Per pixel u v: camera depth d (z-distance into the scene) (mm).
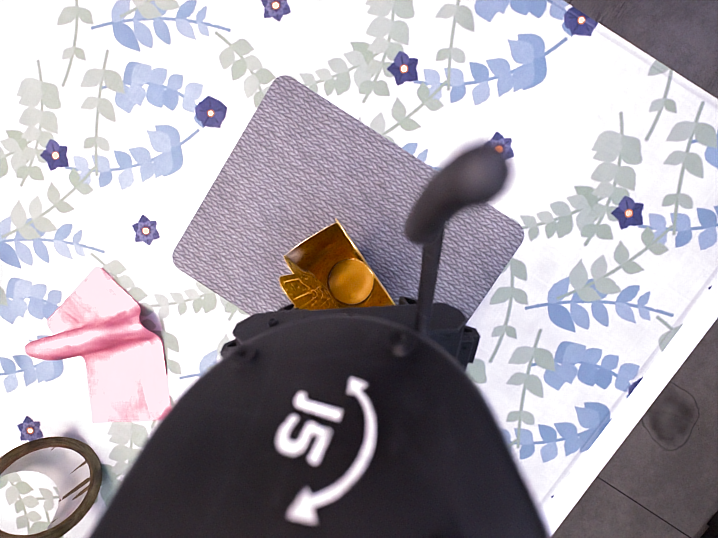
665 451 1041
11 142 335
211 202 325
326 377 53
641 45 966
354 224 320
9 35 327
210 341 339
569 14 303
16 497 361
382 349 57
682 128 305
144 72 324
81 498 321
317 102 314
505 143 313
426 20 309
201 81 322
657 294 316
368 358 56
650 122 306
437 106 313
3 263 344
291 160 319
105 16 322
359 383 51
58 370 349
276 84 315
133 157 330
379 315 135
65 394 350
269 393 51
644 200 310
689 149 306
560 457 330
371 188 317
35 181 336
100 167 332
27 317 346
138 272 338
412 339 57
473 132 313
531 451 331
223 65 320
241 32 317
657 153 307
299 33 315
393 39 311
